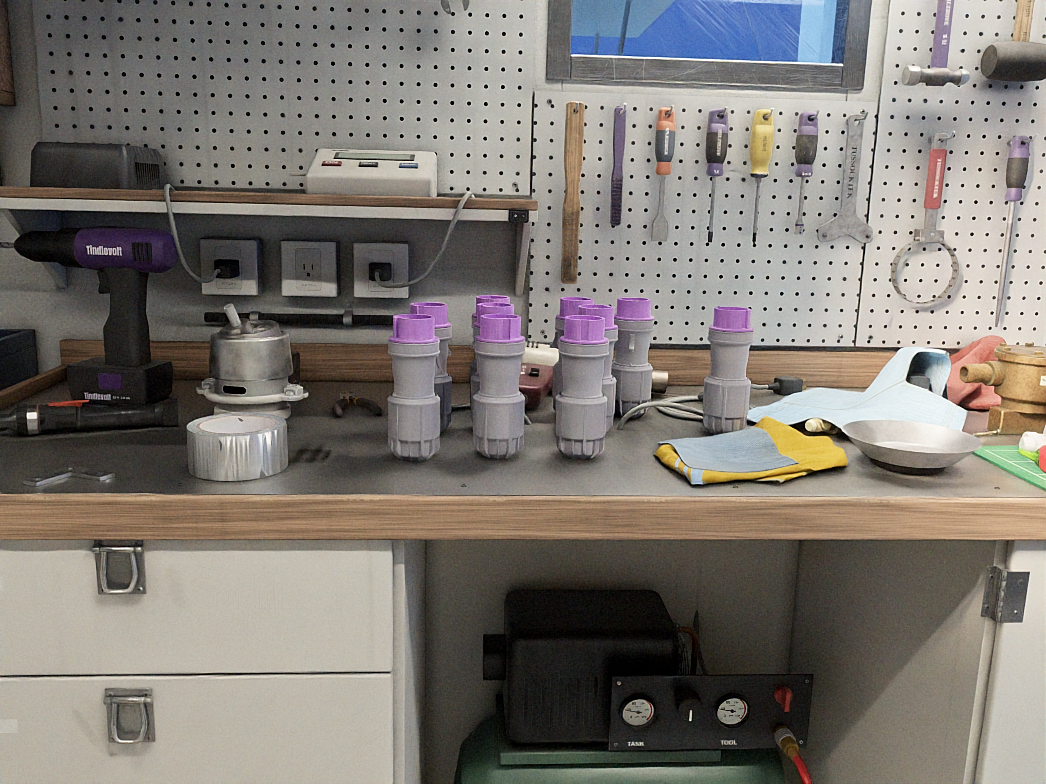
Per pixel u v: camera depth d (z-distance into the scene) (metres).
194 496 0.905
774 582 1.592
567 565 1.561
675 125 1.382
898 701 1.216
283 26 1.349
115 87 1.351
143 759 0.971
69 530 0.901
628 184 1.427
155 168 1.316
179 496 0.904
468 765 1.428
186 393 1.353
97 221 1.406
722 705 1.349
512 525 0.928
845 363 1.510
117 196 1.188
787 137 1.427
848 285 1.482
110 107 1.357
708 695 1.345
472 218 1.222
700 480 0.972
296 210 1.206
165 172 1.380
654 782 1.402
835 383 1.516
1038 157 1.458
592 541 1.555
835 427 1.203
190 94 1.360
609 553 1.562
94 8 1.328
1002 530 0.963
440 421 1.152
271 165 1.388
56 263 1.381
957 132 1.442
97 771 0.971
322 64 1.363
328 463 1.025
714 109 1.379
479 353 1.030
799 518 0.946
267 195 1.199
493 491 0.944
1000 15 1.409
